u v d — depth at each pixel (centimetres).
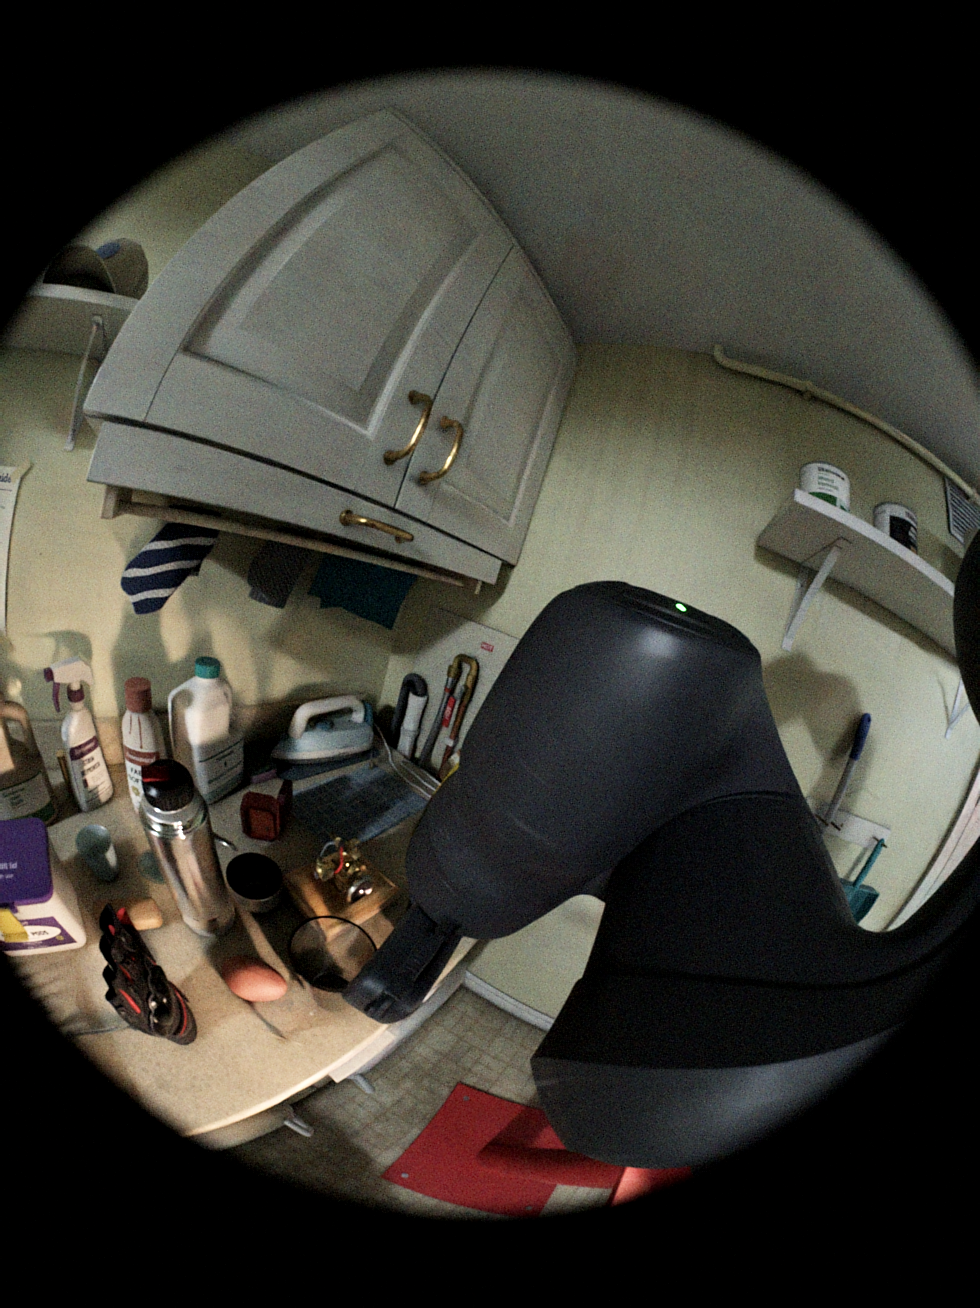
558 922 68.2
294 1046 12.5
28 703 16.5
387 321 27.3
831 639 40.2
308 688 75.9
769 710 7.9
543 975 68.6
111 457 12.0
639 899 7.1
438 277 28.2
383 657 95.7
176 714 37.0
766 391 42.3
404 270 23.9
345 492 36.8
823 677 41.2
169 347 11.3
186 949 16.6
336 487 35.5
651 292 38.3
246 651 58.6
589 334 61.4
